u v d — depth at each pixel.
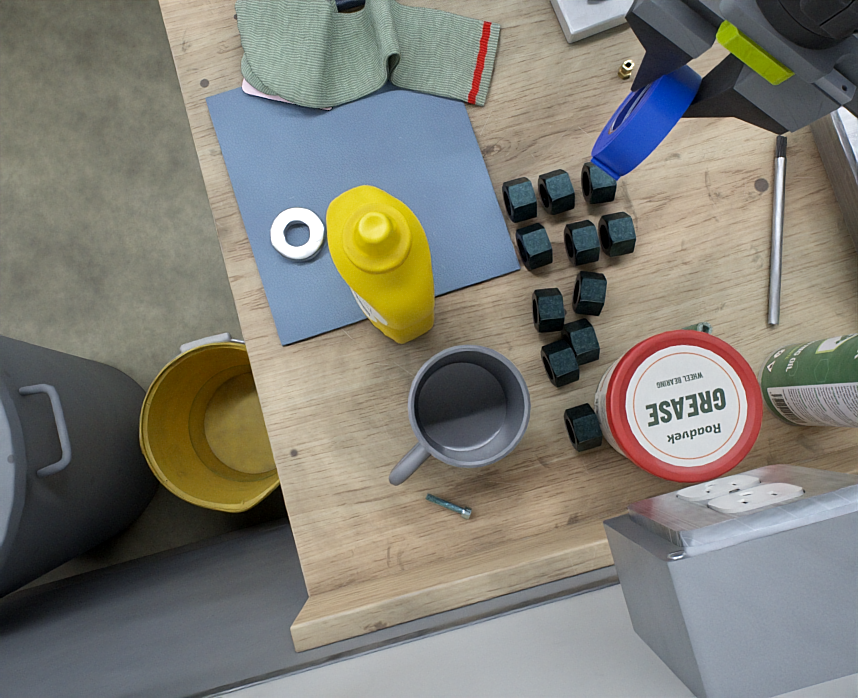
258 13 0.578
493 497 0.567
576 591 0.445
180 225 1.510
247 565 0.938
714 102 0.357
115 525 1.310
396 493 0.568
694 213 0.586
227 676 0.473
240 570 0.912
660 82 0.357
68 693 0.541
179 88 1.537
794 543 0.268
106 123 1.531
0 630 0.964
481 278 0.579
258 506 1.456
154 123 1.530
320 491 0.569
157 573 1.111
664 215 0.586
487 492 0.567
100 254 1.506
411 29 0.594
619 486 0.567
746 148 0.590
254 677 0.450
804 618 0.265
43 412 0.974
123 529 1.442
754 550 0.268
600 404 0.537
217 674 0.484
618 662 0.329
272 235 0.575
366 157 0.589
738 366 0.493
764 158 0.589
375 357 0.578
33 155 1.527
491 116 0.595
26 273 1.504
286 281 0.580
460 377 0.572
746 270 0.581
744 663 0.264
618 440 0.491
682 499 0.337
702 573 0.267
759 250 0.582
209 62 0.602
